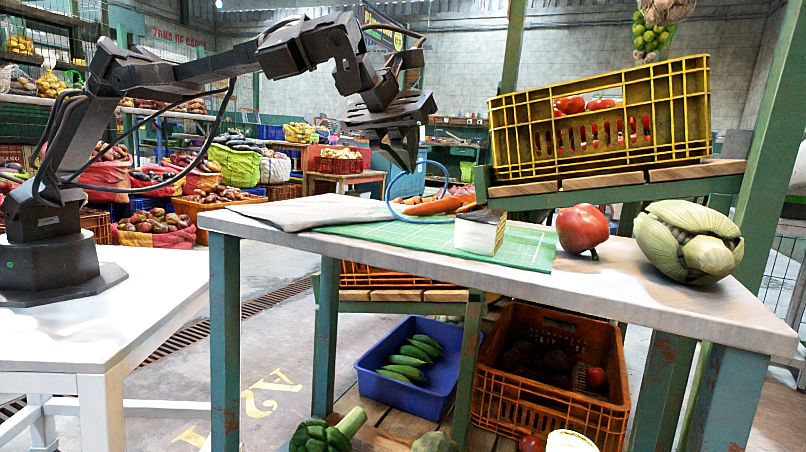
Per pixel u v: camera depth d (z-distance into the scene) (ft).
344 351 5.647
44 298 2.086
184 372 4.906
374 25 1.983
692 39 21.582
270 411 4.340
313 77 31.291
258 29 32.672
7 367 1.627
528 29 24.660
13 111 11.788
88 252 2.332
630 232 7.300
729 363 1.133
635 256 1.703
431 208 2.158
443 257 1.456
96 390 1.662
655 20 4.747
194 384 4.697
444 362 4.485
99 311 2.055
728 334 1.095
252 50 1.690
